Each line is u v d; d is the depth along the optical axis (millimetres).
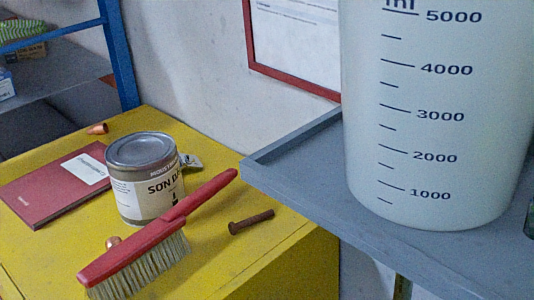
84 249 760
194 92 1036
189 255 745
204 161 963
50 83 1125
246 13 789
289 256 762
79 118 1594
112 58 1157
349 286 921
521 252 423
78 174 910
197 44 957
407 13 348
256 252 747
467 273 404
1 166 961
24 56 1245
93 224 810
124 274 693
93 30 1261
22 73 1181
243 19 800
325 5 673
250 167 521
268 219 811
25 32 1372
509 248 428
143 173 750
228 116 982
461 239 439
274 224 800
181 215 730
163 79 1106
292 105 831
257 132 934
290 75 777
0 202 862
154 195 775
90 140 1041
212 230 791
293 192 483
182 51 1005
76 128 1577
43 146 1024
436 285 395
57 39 1383
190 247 760
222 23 876
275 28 761
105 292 651
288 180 499
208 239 774
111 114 1394
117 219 820
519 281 395
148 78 1154
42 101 1749
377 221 461
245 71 885
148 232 699
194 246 761
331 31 684
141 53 1130
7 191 867
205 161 963
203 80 994
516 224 454
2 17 1600
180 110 1109
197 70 994
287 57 769
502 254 422
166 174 775
